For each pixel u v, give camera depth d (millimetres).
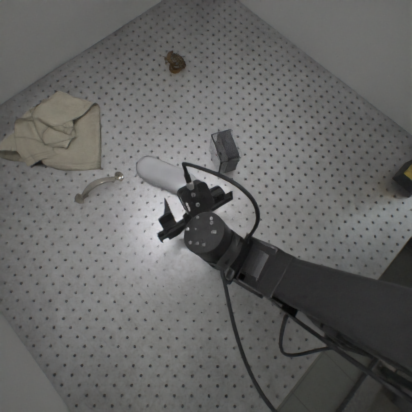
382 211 519
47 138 516
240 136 556
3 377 357
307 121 573
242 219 504
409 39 452
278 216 508
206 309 455
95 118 549
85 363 425
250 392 421
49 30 518
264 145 552
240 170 534
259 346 441
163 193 513
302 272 220
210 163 536
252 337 445
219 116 569
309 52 619
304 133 564
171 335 441
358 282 172
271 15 626
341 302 174
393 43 475
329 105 587
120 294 457
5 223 486
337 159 549
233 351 437
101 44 615
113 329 441
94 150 529
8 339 411
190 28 638
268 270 253
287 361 436
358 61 546
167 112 567
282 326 292
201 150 544
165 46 620
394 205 523
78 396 411
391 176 542
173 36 629
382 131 573
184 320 448
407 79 499
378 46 497
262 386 424
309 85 601
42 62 555
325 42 571
